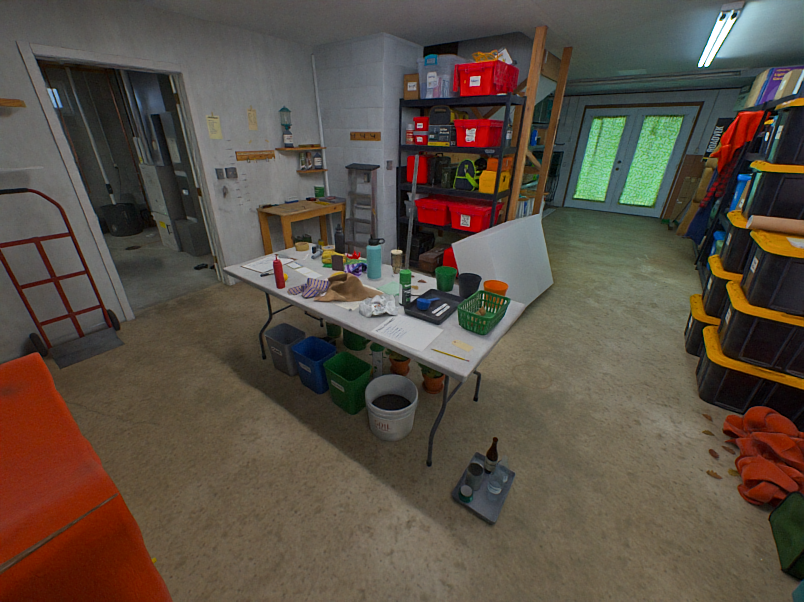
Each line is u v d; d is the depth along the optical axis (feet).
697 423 6.626
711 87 19.318
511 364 8.268
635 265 14.569
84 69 15.914
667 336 9.470
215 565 4.398
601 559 4.495
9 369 4.321
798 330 5.869
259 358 8.404
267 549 4.571
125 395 7.197
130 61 8.477
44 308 8.459
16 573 2.416
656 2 7.995
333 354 7.085
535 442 6.188
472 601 4.082
